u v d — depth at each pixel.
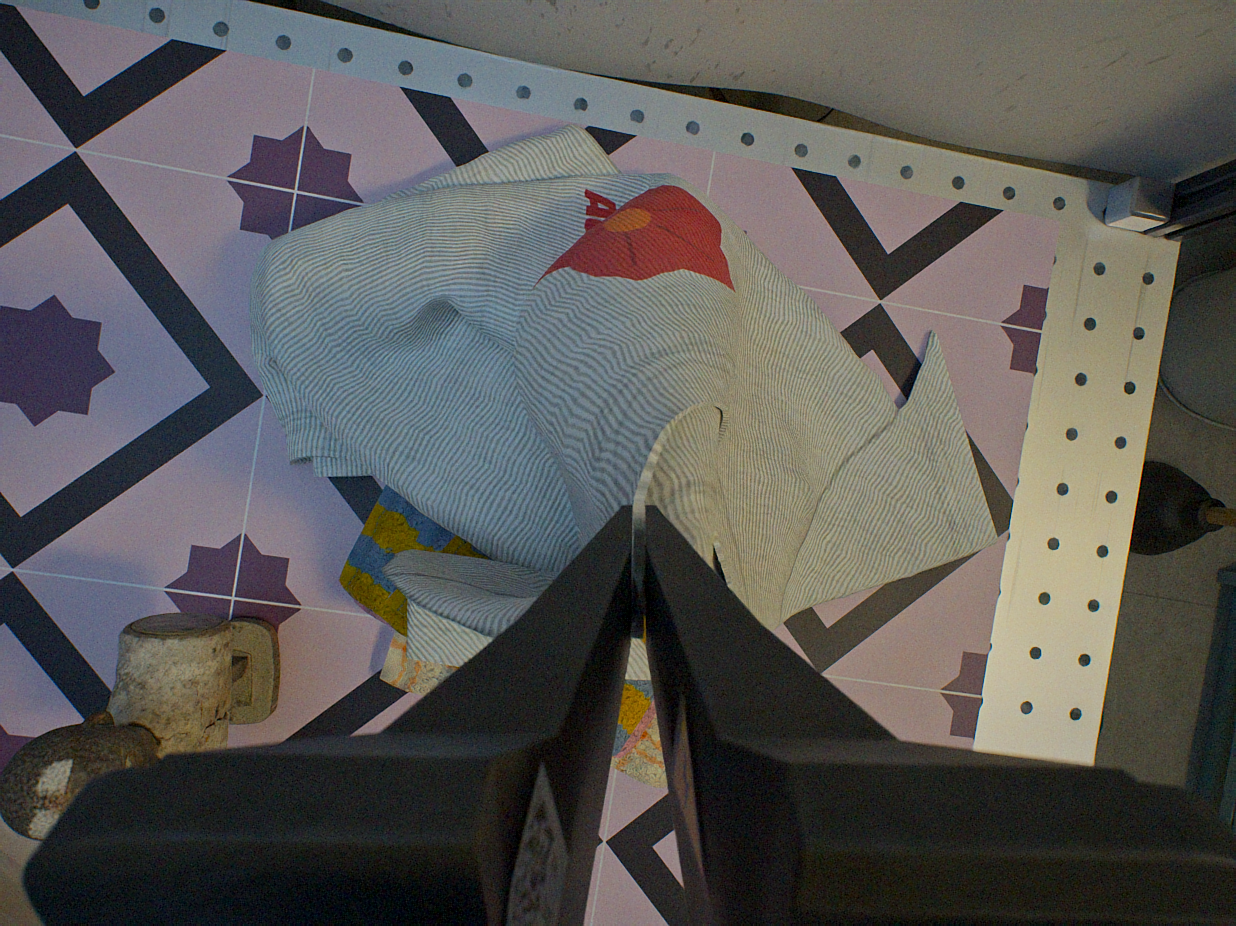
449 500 0.281
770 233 0.349
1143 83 0.289
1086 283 0.368
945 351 0.359
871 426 0.346
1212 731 1.154
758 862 0.059
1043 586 0.370
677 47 0.313
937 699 0.363
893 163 0.356
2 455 0.318
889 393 0.357
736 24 0.295
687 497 0.151
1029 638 0.370
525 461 0.285
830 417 0.345
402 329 0.285
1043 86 0.300
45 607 0.321
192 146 0.322
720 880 0.074
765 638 0.087
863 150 0.355
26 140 0.316
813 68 0.324
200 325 0.324
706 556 0.135
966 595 0.363
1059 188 0.365
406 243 0.281
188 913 0.050
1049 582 0.370
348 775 0.050
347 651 0.334
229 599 0.329
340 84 0.328
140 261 0.321
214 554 0.328
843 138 0.354
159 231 0.322
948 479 0.357
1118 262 0.369
